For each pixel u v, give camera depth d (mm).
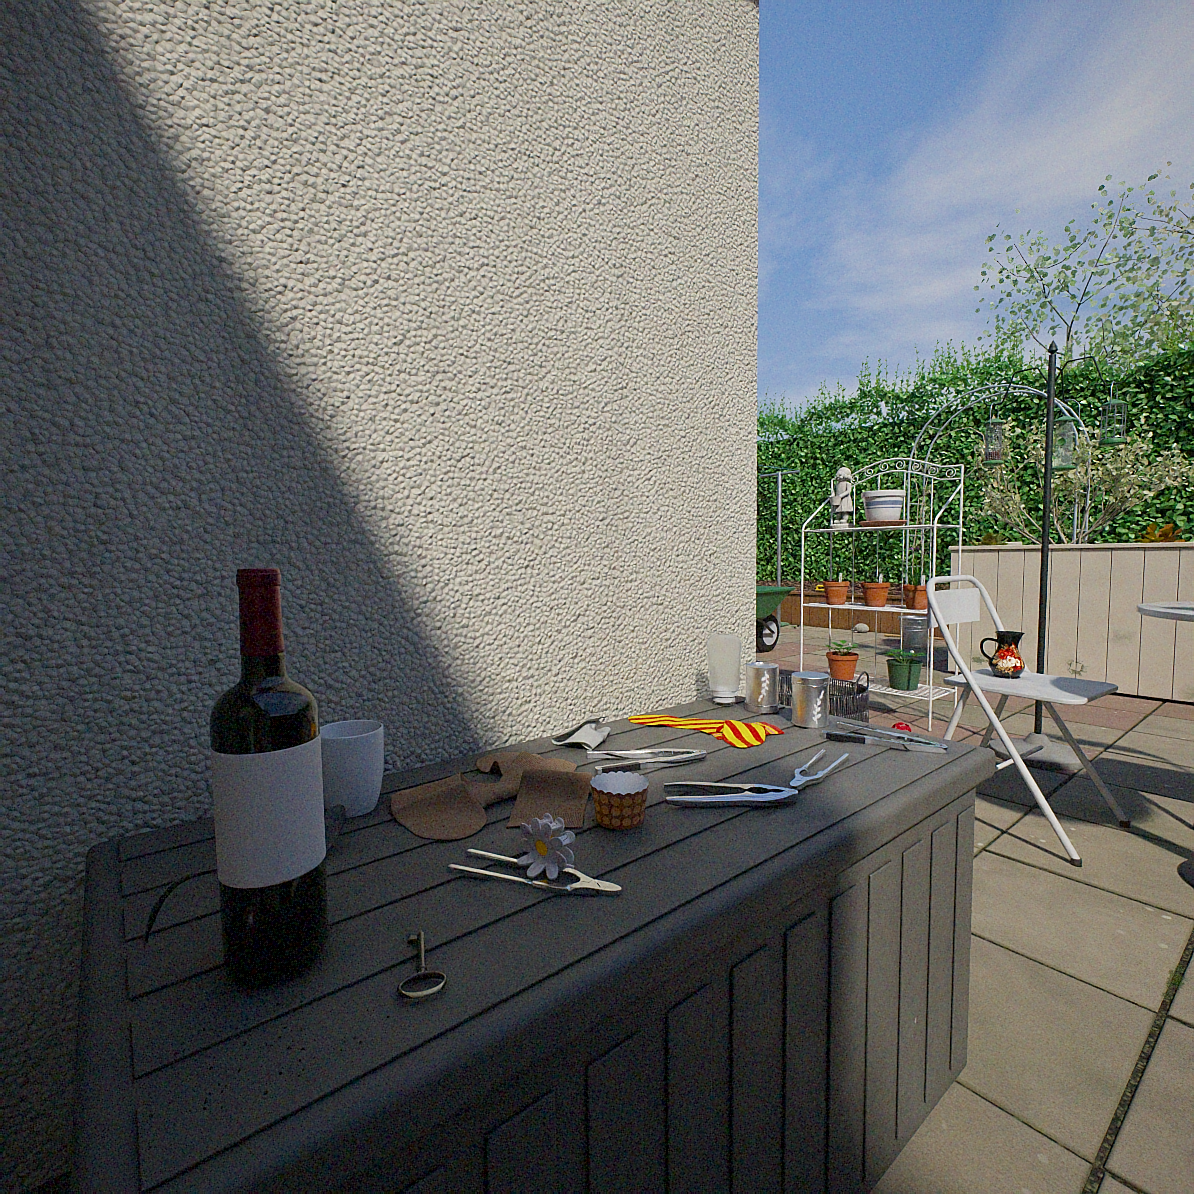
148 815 759
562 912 547
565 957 486
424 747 983
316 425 859
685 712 1225
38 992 702
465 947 505
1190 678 3368
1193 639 3350
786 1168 683
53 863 705
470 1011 430
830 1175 747
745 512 1466
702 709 1247
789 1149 686
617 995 483
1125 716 3184
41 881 699
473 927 527
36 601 685
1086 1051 1074
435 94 943
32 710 688
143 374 735
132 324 727
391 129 904
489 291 1016
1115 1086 1004
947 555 6732
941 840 908
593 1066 495
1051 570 3834
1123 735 2879
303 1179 339
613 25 1151
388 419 922
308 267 843
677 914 547
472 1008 433
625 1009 520
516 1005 439
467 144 980
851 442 7556
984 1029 1126
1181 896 1544
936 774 877
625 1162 523
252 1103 360
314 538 864
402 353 930
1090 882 1614
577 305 1129
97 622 720
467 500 1009
